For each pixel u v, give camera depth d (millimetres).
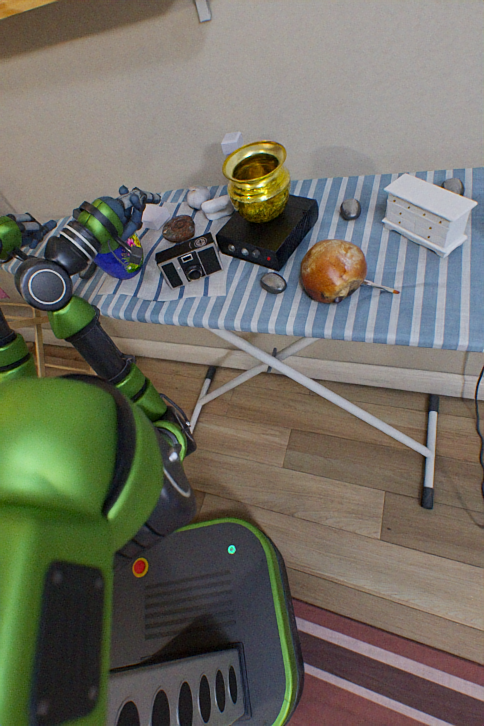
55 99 861
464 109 649
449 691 971
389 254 633
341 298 597
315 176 830
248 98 737
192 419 1567
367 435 1366
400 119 690
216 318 666
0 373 713
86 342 625
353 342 1287
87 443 246
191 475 1472
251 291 676
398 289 593
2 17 601
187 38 683
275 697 858
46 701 157
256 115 759
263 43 655
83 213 587
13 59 812
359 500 1263
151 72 751
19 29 757
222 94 745
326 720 1007
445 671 992
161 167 929
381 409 1400
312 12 602
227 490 1403
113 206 592
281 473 1380
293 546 1247
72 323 592
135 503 276
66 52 767
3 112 932
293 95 709
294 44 644
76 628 184
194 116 799
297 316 620
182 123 819
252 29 644
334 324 592
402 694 992
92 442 249
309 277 594
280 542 1264
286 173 631
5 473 222
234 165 644
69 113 881
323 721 1007
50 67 803
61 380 263
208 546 1065
